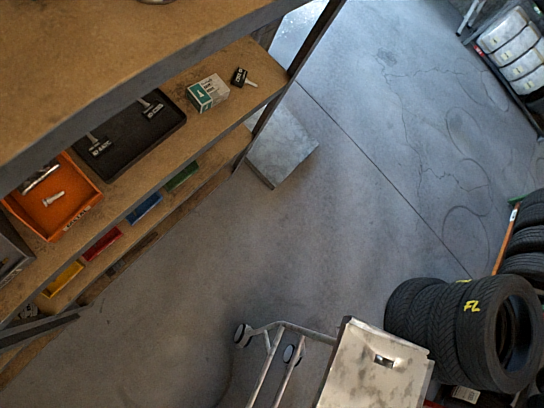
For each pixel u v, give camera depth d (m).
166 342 1.368
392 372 0.748
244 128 1.210
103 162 0.615
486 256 2.292
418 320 1.525
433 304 1.495
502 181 2.644
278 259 1.672
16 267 0.471
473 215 2.351
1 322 0.471
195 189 1.084
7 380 0.979
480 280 1.370
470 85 2.880
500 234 2.433
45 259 0.531
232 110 0.759
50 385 1.132
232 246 1.602
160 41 0.298
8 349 0.631
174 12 0.313
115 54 0.277
